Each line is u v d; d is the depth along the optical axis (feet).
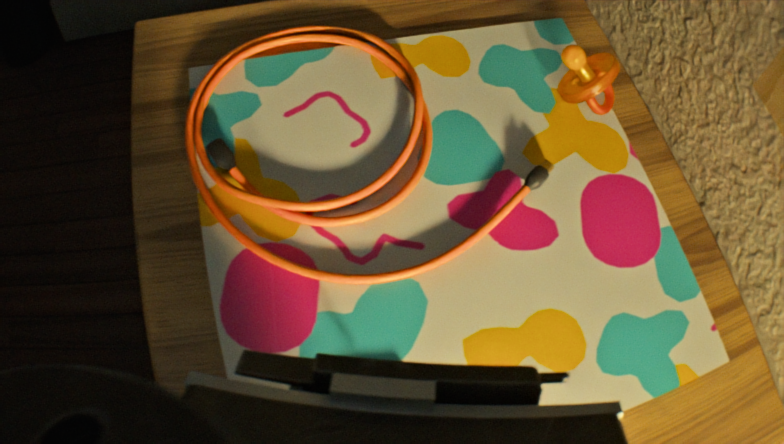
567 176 1.259
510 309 1.063
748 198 1.105
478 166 1.252
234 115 1.261
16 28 4.492
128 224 4.101
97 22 5.044
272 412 0.374
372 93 1.339
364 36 1.424
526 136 1.312
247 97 1.294
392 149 1.255
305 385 0.416
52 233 3.912
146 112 1.246
